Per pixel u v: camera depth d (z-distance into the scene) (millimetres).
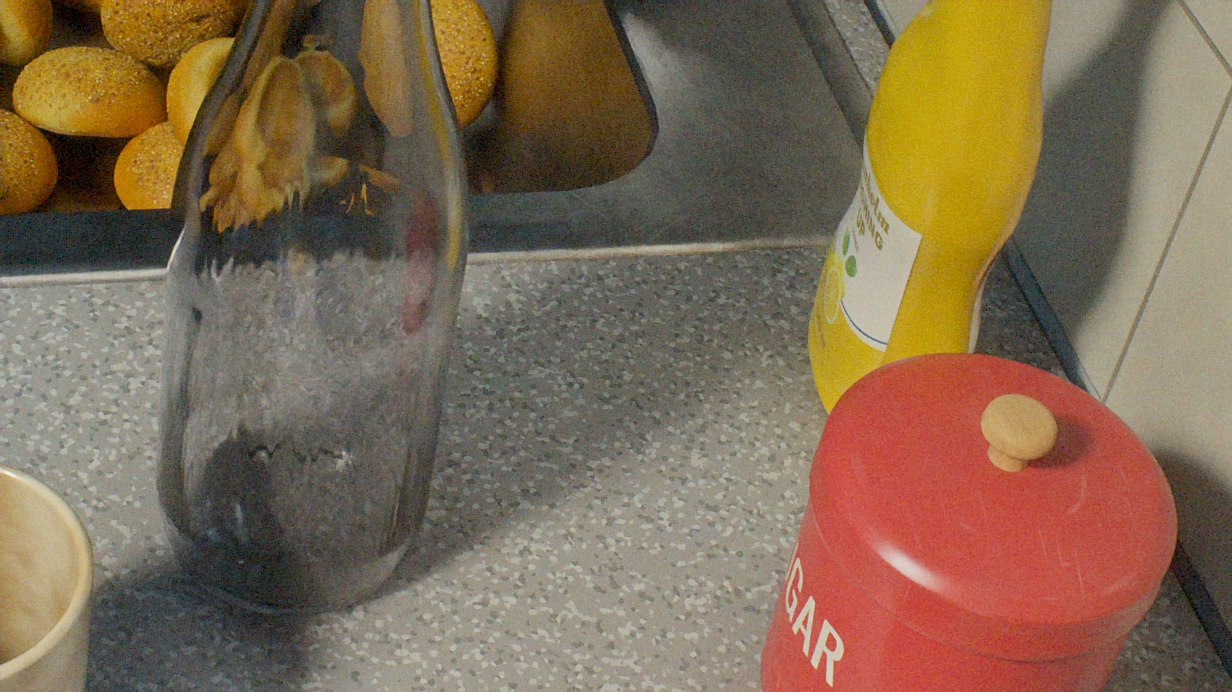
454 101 1165
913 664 664
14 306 827
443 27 1159
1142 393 831
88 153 1156
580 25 1049
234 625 732
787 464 817
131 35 1178
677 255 895
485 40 1161
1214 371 784
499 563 765
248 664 721
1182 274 802
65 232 857
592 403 828
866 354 803
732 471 811
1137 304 832
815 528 686
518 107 1138
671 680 738
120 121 1125
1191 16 790
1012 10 731
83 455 778
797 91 982
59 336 819
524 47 1130
